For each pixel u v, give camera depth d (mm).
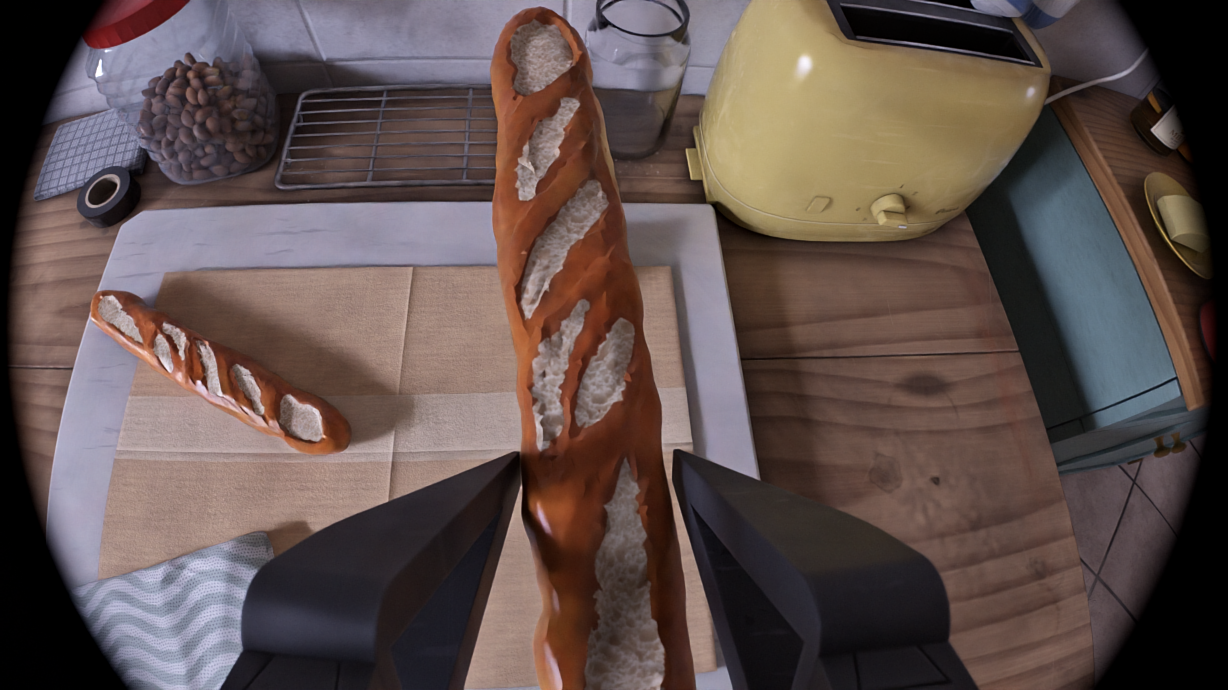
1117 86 562
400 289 405
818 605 65
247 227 421
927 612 64
